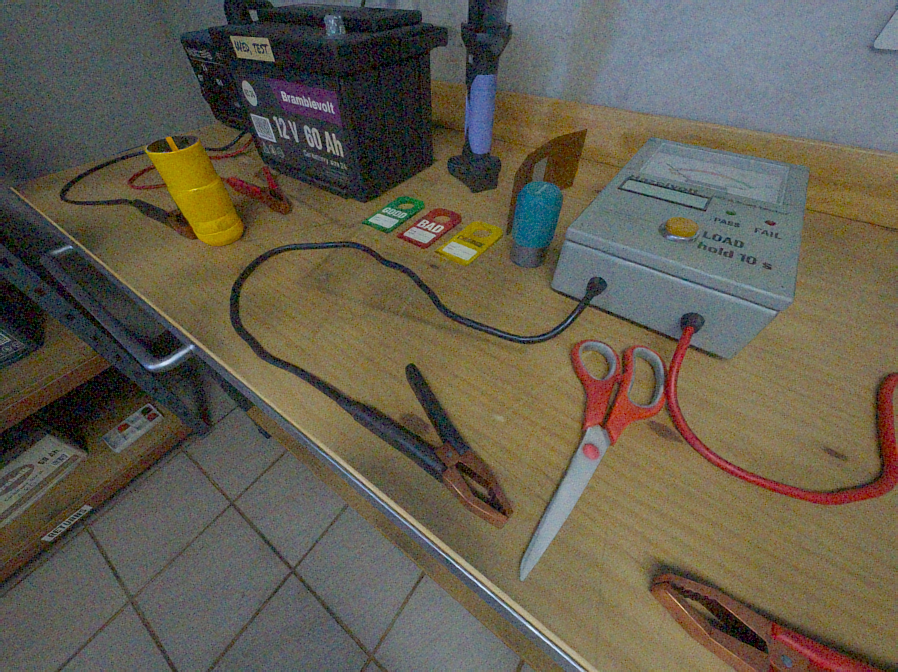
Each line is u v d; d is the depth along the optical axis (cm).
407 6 61.0
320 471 95.9
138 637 87.3
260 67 45.0
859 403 26.8
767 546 20.6
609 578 19.8
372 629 87.3
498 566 20.2
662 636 18.1
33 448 94.0
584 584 19.6
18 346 82.6
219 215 40.3
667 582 18.1
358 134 43.2
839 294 34.9
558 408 27.1
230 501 108.7
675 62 46.0
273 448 119.8
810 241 41.0
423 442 25.4
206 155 37.5
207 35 59.7
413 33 42.6
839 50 37.9
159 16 103.4
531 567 19.6
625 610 18.8
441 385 28.7
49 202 52.0
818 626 18.2
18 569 97.7
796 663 15.9
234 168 58.8
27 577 96.4
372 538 100.8
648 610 18.8
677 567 20.0
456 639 85.7
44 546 95.7
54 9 88.0
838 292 35.1
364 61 39.0
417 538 23.0
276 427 105.0
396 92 45.0
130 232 45.8
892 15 34.8
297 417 27.0
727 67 43.5
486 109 43.9
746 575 19.7
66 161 101.0
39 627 89.1
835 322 32.4
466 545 21.0
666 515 21.9
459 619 88.2
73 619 90.0
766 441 24.9
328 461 26.0
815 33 38.1
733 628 17.7
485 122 45.0
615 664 17.4
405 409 27.3
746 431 25.5
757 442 24.9
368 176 47.5
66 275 50.3
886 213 41.8
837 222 43.6
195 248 43.0
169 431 111.9
